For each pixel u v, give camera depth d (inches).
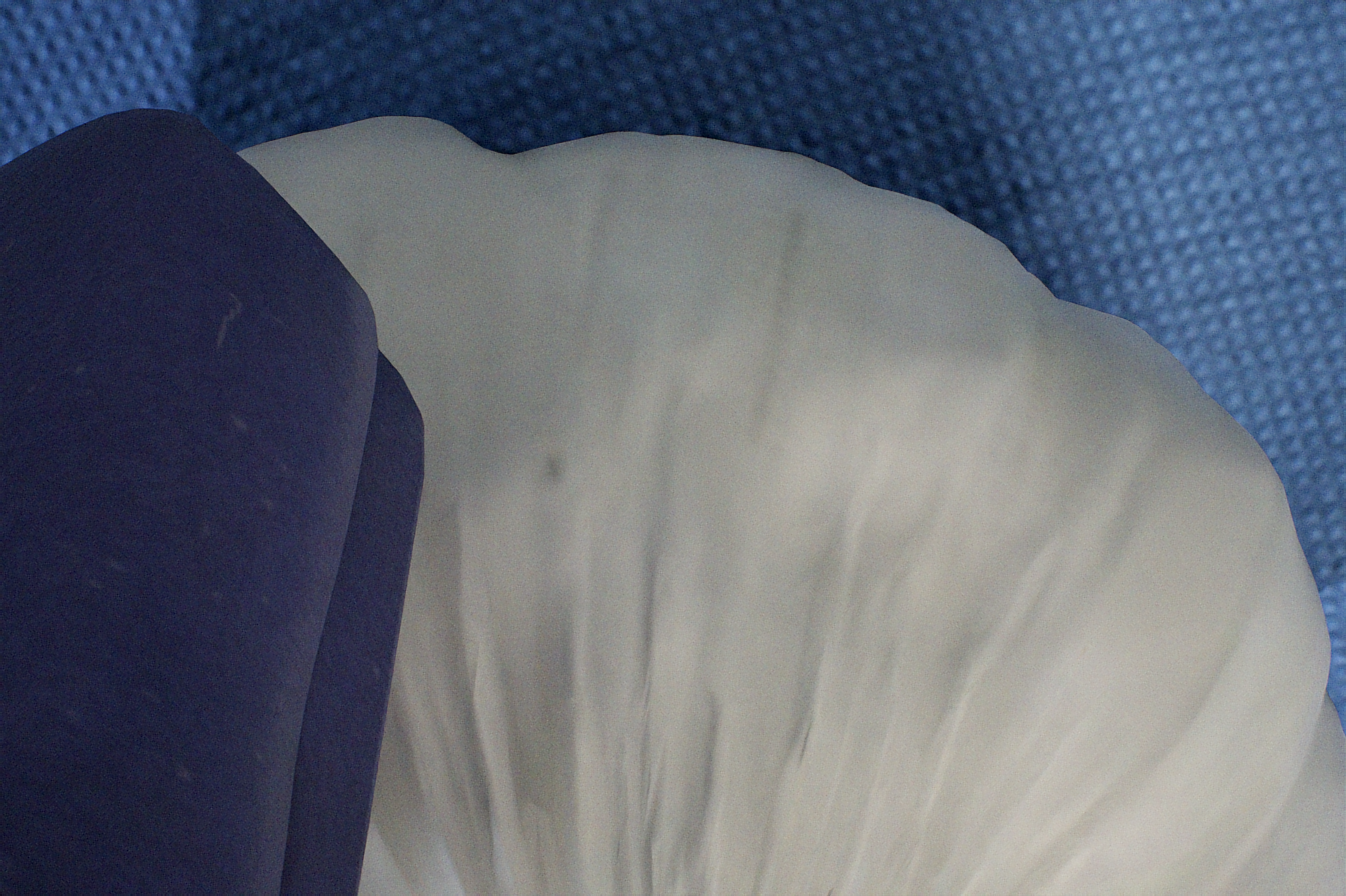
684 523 4.13
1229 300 5.35
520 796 4.05
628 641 4.08
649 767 4.06
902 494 4.26
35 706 2.88
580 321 4.23
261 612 3.19
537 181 4.41
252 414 3.34
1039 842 4.31
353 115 5.26
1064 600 4.30
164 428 3.24
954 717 4.23
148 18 5.19
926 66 5.15
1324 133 5.17
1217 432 4.55
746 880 4.07
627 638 4.08
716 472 4.18
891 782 4.18
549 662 4.08
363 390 3.57
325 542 3.35
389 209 4.33
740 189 4.41
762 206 4.39
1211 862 4.45
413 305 4.24
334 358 3.53
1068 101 5.16
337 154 4.45
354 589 3.40
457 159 4.43
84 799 2.82
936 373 4.31
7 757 2.82
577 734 4.05
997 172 5.24
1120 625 4.33
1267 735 4.50
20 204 3.67
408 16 5.16
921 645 4.24
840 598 4.19
